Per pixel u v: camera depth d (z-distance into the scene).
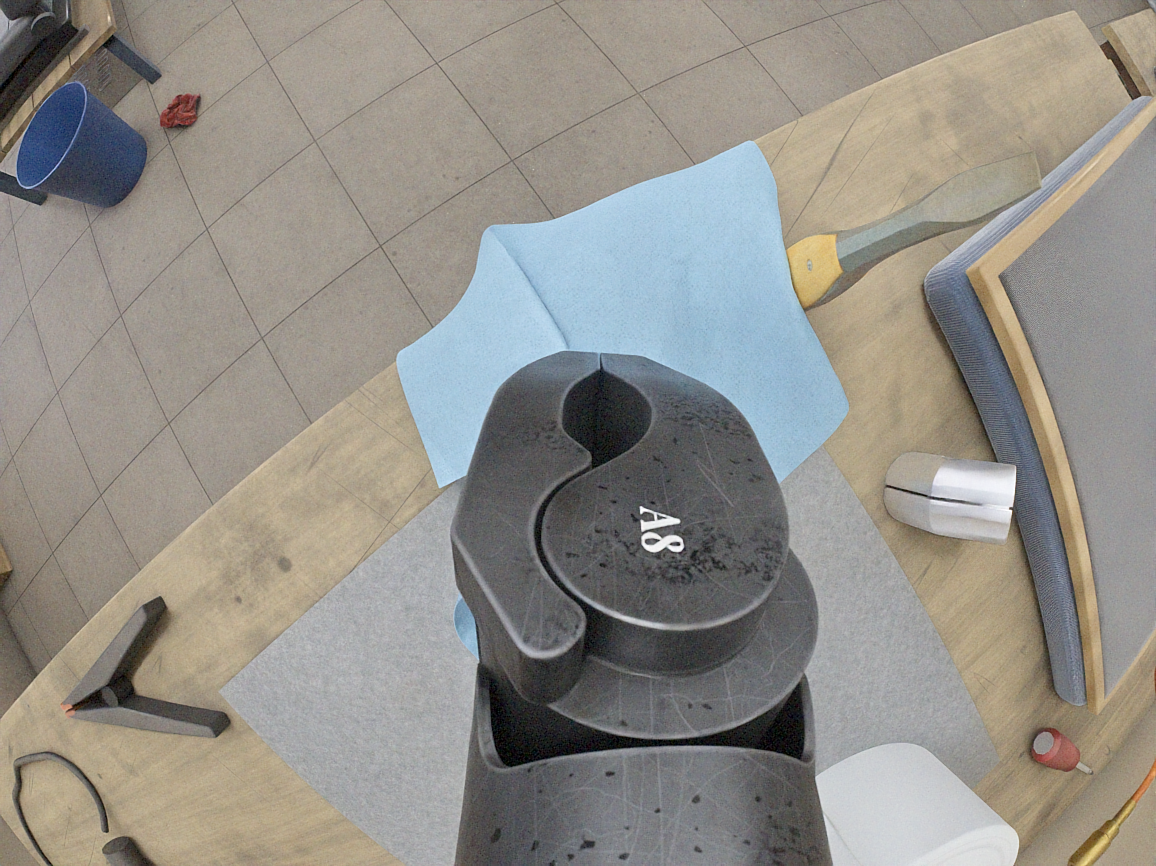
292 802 0.274
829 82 1.099
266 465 0.262
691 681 0.083
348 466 0.264
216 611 0.265
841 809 0.244
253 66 1.041
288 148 1.064
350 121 1.066
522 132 1.085
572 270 0.247
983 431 0.276
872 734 0.283
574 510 0.098
